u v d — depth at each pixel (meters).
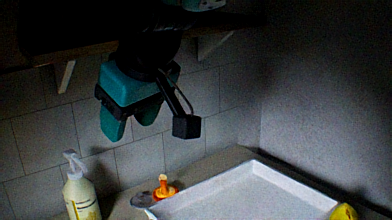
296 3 0.979
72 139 0.775
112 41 0.601
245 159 1.051
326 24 0.912
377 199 0.873
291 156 1.125
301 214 0.775
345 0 0.845
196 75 0.969
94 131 0.808
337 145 0.963
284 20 1.031
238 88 1.088
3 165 0.674
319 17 0.925
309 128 1.040
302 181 0.917
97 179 0.841
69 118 0.759
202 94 1.000
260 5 1.074
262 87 1.171
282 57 1.071
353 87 0.884
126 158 0.884
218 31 0.751
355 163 0.920
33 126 0.706
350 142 0.923
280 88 1.106
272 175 0.912
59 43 0.604
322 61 0.951
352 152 0.923
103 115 0.431
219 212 0.803
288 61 1.054
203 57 0.937
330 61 0.928
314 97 1.001
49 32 0.691
